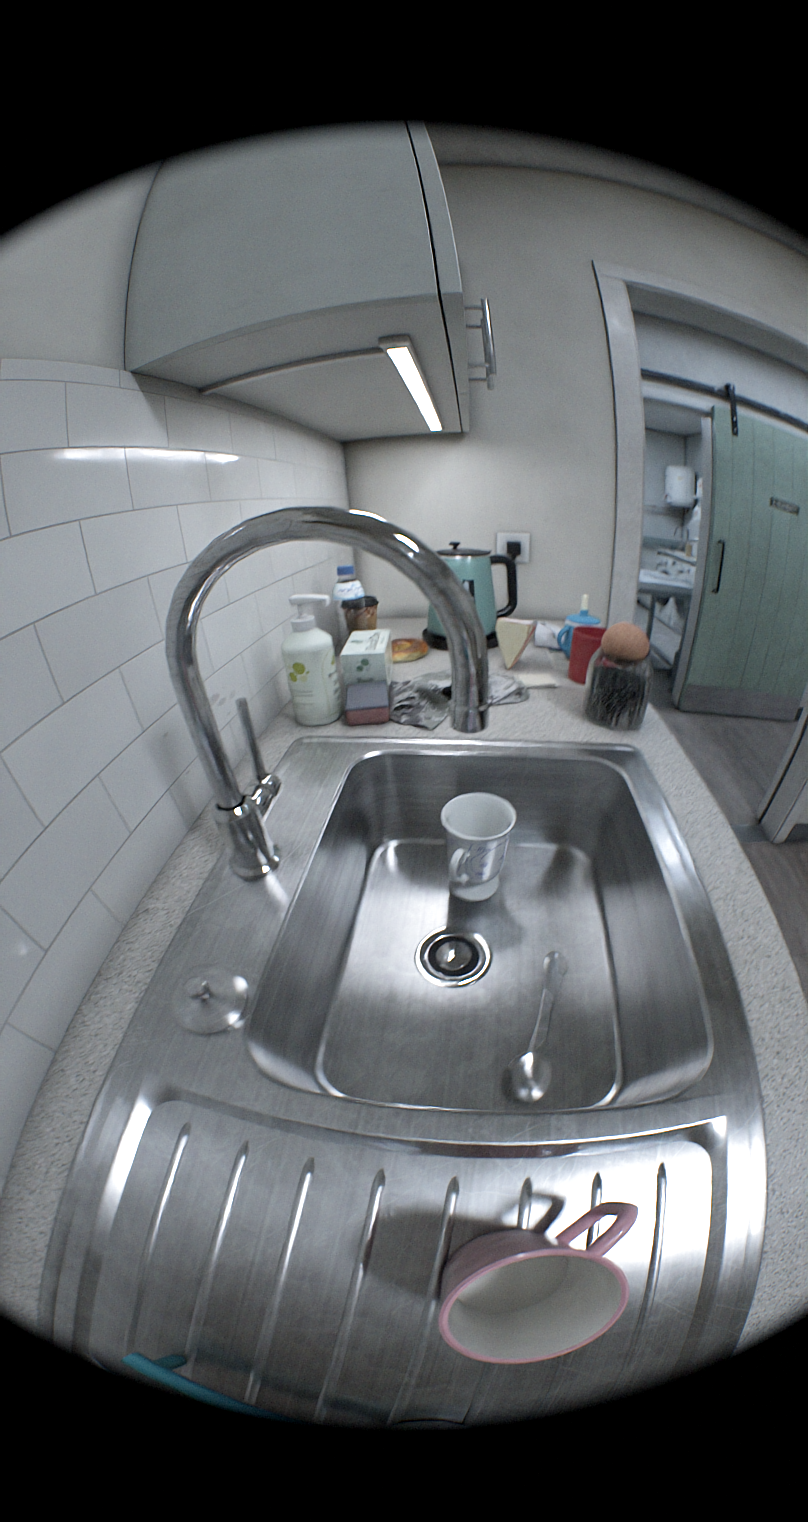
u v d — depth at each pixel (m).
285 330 0.219
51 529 0.222
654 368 1.211
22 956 0.221
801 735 1.282
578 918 0.510
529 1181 0.167
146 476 0.305
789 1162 0.112
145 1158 0.171
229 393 0.369
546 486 0.871
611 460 0.789
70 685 0.281
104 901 0.322
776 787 1.454
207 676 0.484
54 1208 0.103
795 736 1.309
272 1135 0.202
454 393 0.478
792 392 0.958
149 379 0.244
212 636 0.484
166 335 0.191
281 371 0.315
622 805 0.500
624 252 0.293
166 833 0.420
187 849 0.436
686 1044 0.249
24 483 0.178
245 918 0.356
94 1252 0.081
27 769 0.244
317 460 0.720
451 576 0.221
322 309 0.188
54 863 0.268
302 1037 0.357
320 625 0.857
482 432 0.804
